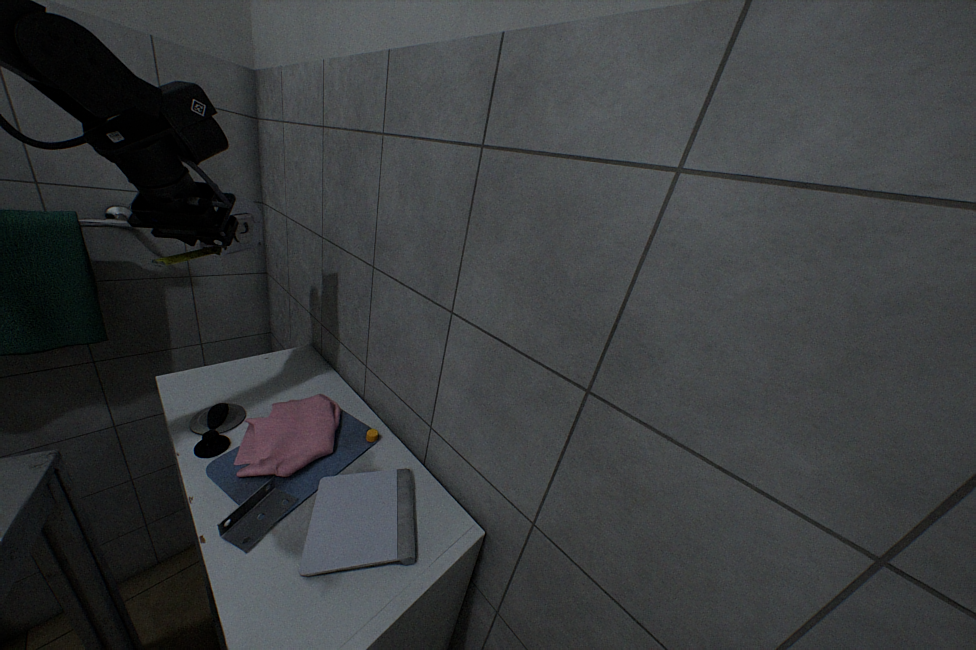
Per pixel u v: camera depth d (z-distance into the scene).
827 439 0.207
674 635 0.297
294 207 0.733
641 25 0.236
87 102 0.304
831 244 0.191
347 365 0.682
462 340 0.425
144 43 0.632
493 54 0.323
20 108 0.566
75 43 0.287
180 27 0.655
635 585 0.315
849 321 0.192
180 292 0.829
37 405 0.729
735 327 0.229
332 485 0.464
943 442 0.176
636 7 0.237
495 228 0.358
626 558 0.317
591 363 0.307
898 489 0.190
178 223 0.420
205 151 0.398
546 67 0.289
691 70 0.222
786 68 0.192
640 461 0.291
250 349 1.011
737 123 0.210
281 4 0.612
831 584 0.217
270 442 0.499
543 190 0.311
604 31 0.253
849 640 0.215
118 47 0.612
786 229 0.203
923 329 0.174
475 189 0.368
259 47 0.716
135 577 1.038
